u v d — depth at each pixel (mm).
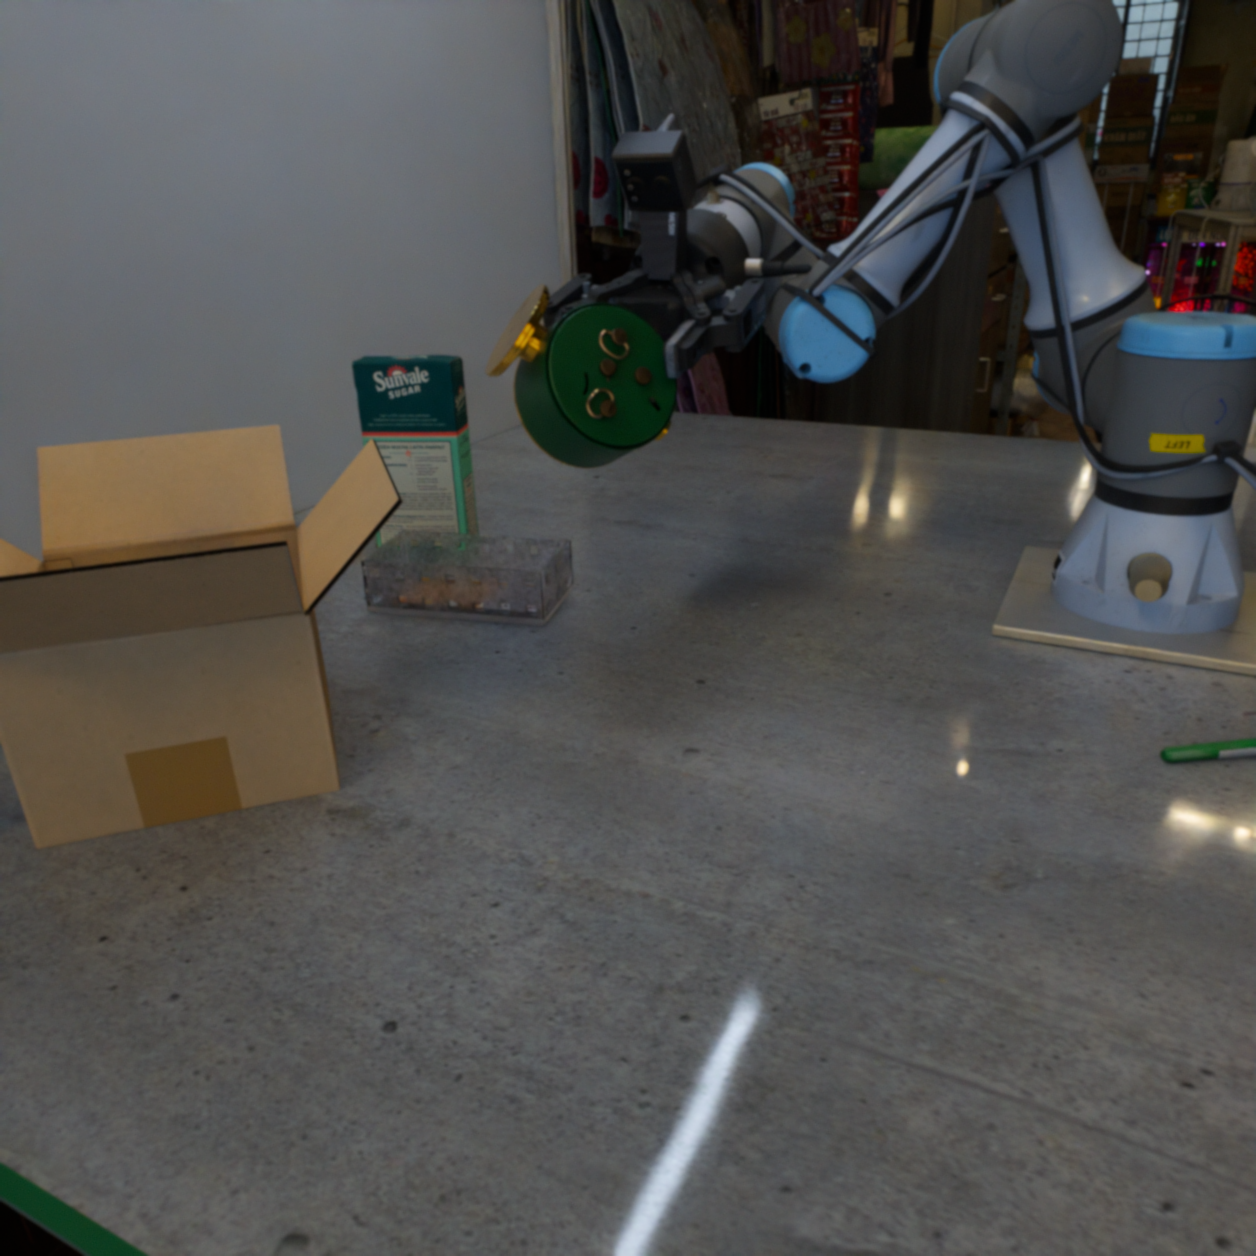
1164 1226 315
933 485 1074
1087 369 741
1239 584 699
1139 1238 312
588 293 650
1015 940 434
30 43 738
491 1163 343
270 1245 318
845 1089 366
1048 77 606
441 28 1134
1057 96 613
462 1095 369
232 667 514
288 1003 414
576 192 1673
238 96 906
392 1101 367
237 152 915
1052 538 907
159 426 888
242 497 647
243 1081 378
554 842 510
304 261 1008
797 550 899
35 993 423
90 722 501
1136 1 9209
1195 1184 328
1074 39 596
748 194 719
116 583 438
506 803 543
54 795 510
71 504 622
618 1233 318
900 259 663
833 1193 329
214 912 468
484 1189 334
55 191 772
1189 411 652
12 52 727
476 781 565
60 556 609
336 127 1017
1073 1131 347
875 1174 334
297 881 487
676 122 1672
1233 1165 333
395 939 447
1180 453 664
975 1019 394
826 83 2646
